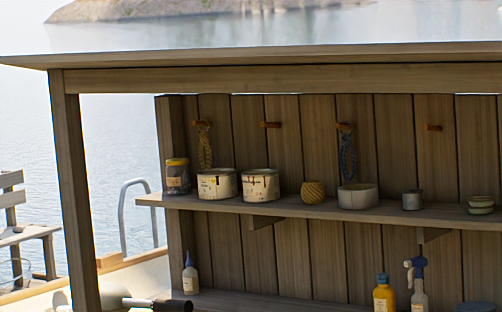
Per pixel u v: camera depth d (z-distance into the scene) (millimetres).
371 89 2588
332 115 3226
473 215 2876
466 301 3067
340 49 2488
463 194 3023
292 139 3319
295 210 3129
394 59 2506
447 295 3099
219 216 3523
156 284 6232
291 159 3332
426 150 3068
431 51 2359
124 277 6094
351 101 3182
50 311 5709
